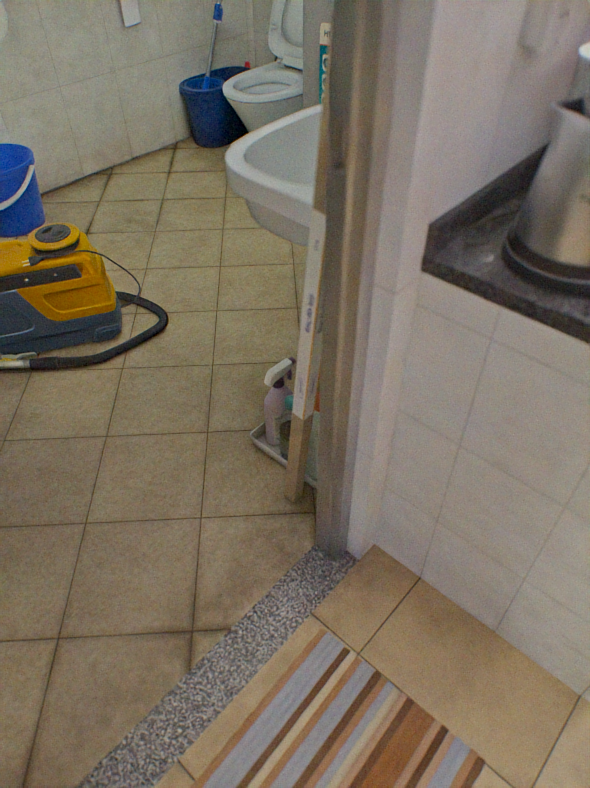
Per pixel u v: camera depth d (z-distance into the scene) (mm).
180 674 1259
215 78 3132
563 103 747
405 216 792
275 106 2720
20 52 2483
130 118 3011
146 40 2876
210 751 1155
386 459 1227
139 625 1335
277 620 1342
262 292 2258
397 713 1197
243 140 1193
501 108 849
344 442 1133
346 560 1448
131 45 2831
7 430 1761
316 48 2385
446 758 1139
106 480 1626
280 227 1144
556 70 931
